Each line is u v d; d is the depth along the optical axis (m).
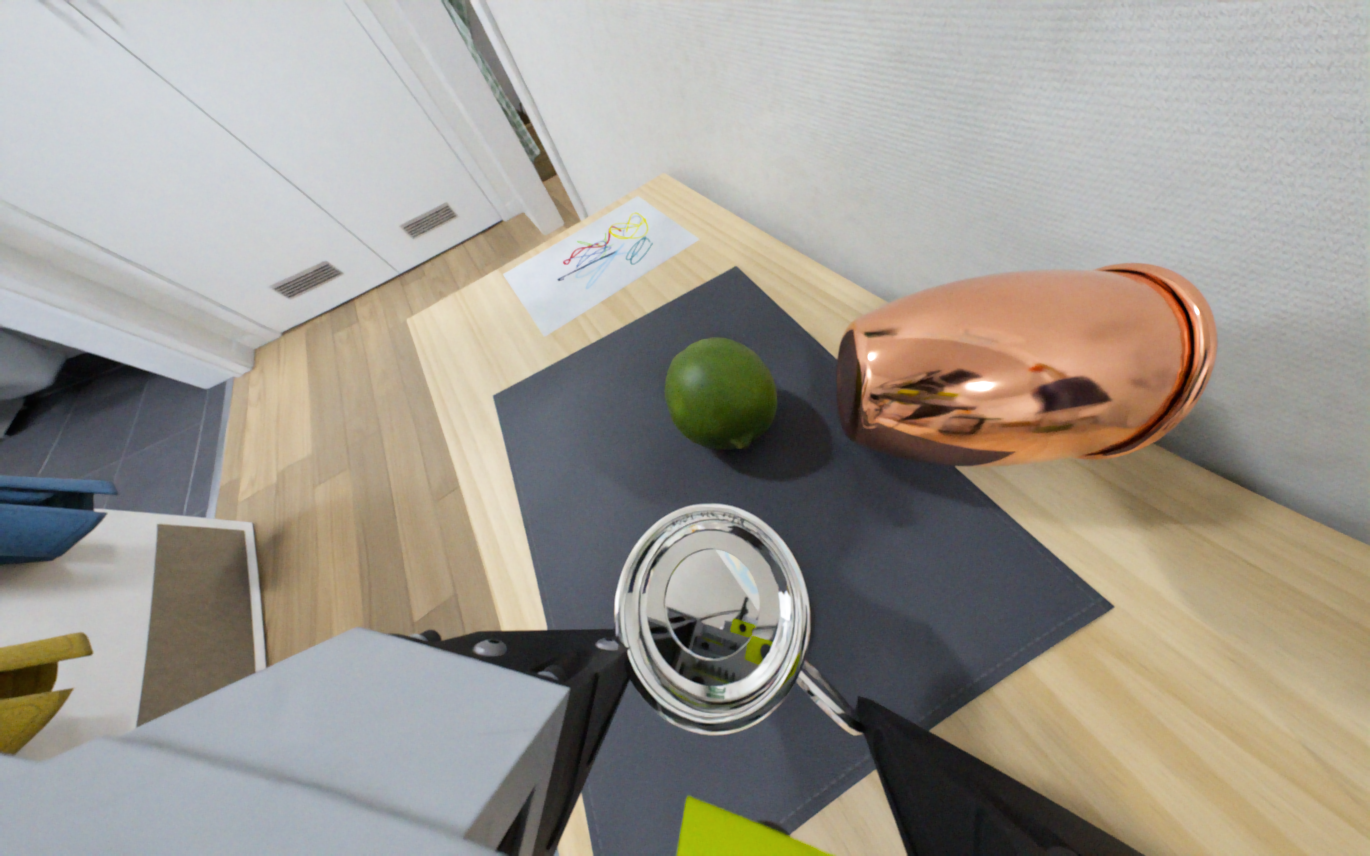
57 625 0.851
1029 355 0.111
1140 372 0.107
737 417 0.158
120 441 1.661
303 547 1.204
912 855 0.071
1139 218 0.139
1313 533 0.144
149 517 1.100
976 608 0.147
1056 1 0.128
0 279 1.323
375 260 1.882
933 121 0.171
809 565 0.165
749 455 0.199
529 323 0.301
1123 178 0.137
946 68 0.157
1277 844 0.114
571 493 0.209
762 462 0.195
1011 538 0.156
